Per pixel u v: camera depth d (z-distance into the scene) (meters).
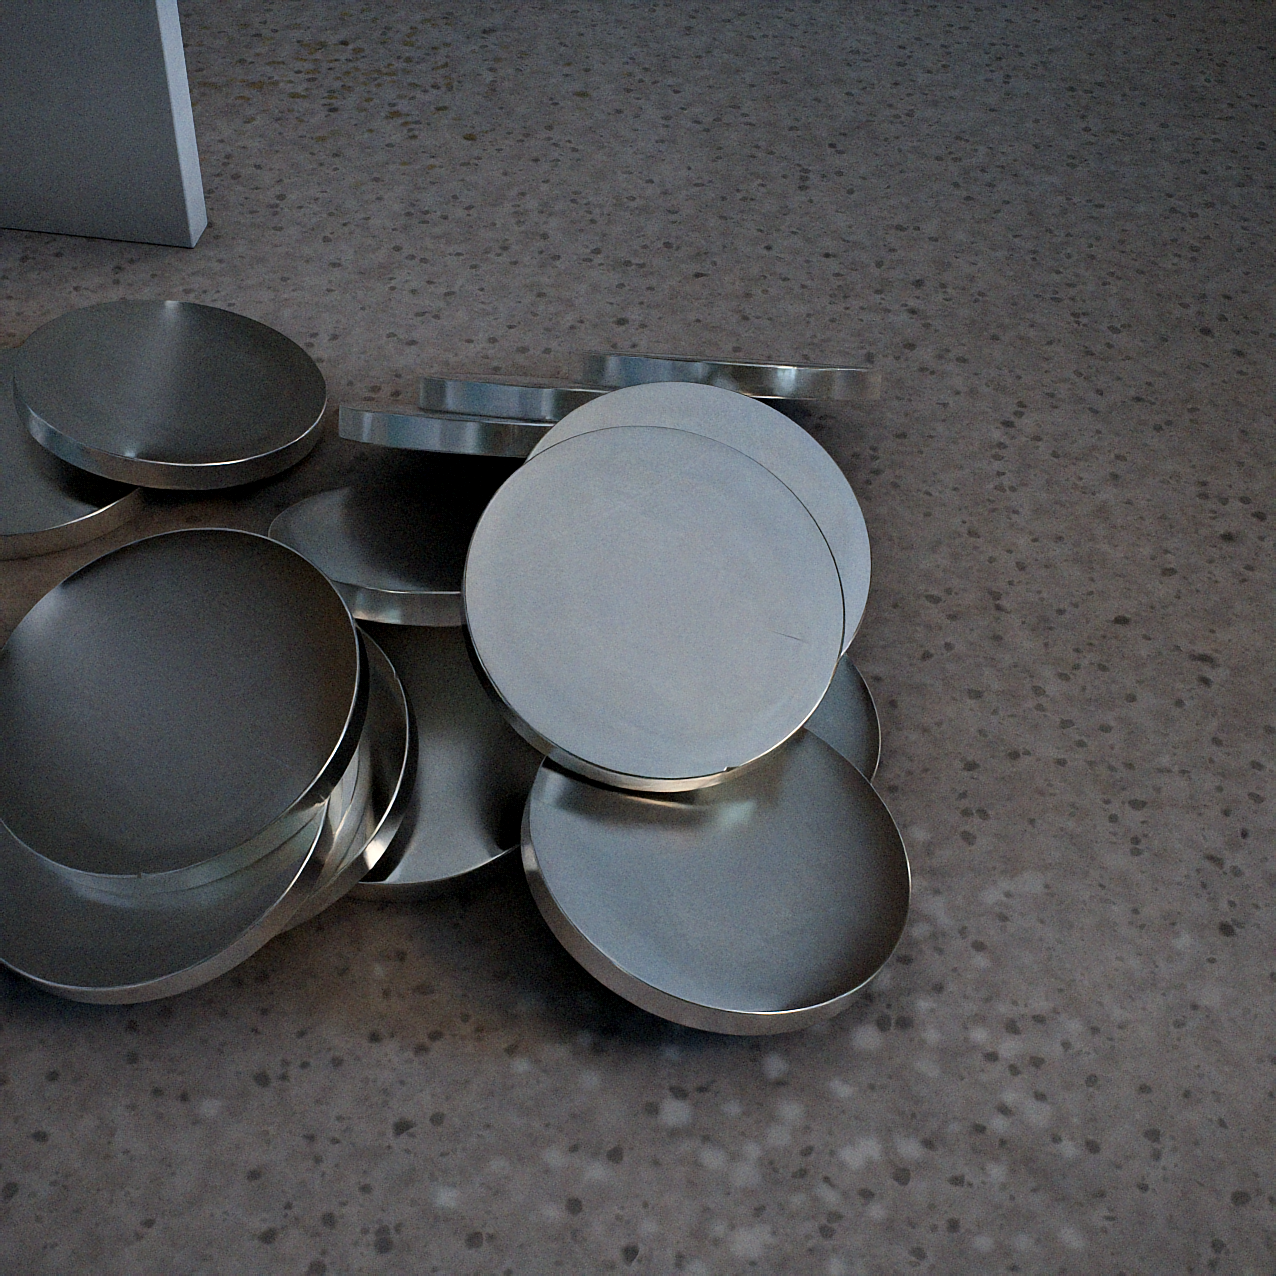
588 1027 0.479
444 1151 0.453
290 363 0.656
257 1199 0.443
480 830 0.508
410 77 0.826
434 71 0.830
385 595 0.512
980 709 0.563
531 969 0.492
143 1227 0.437
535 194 0.761
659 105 0.815
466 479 0.601
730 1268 0.434
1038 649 0.582
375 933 0.498
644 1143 0.456
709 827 0.489
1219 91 0.839
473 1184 0.447
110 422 0.608
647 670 0.491
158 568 0.504
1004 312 0.711
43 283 0.706
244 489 0.625
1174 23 0.885
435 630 0.547
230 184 0.759
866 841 0.499
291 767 0.466
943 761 0.548
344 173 0.768
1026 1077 0.473
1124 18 0.887
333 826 0.475
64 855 0.464
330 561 0.529
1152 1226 0.445
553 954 0.495
